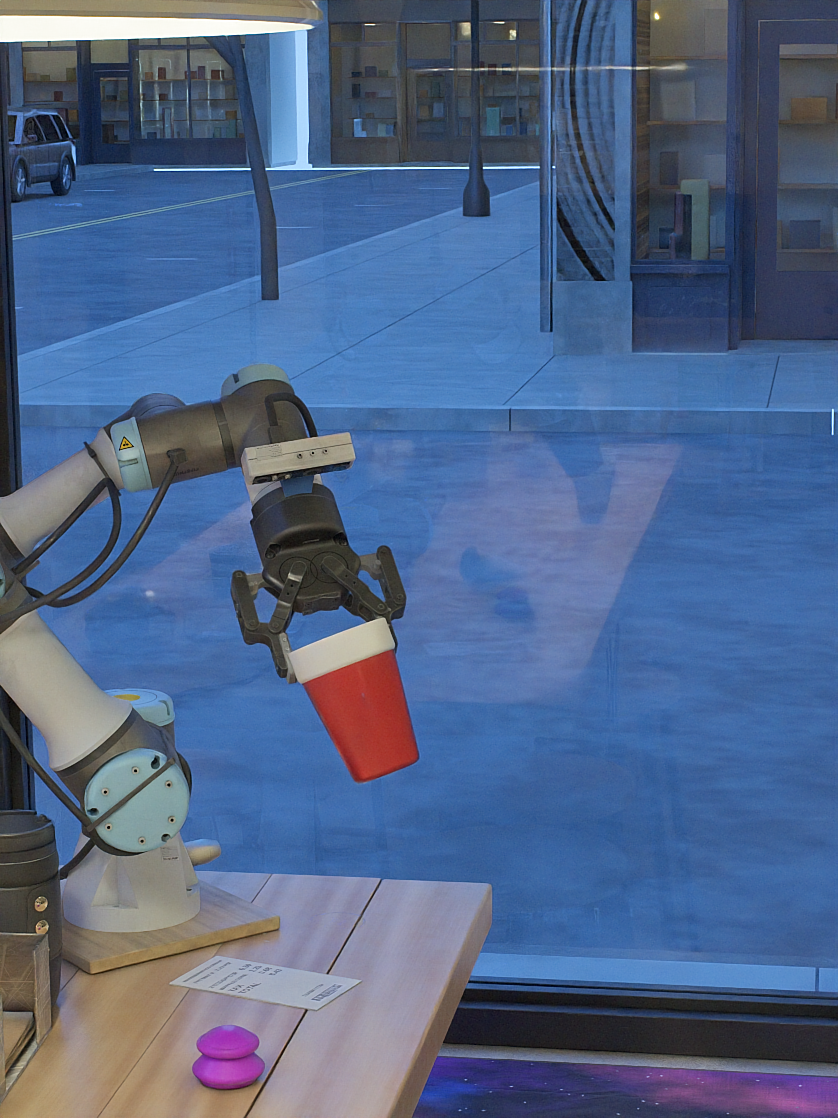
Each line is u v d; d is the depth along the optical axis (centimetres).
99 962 225.9
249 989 221.5
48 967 211.5
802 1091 274.2
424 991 220.8
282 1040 209.9
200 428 216.0
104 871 233.3
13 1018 210.6
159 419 216.6
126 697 235.6
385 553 212.0
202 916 237.1
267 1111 195.4
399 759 201.1
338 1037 210.4
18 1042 206.3
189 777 228.7
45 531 227.0
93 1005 218.4
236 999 219.4
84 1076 202.7
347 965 227.5
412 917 240.4
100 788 218.8
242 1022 214.0
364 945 232.8
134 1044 209.4
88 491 226.3
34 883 213.7
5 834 212.2
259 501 212.3
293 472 208.0
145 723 223.3
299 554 211.1
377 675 200.8
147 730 222.7
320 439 208.6
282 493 211.4
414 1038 209.9
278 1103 196.9
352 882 251.2
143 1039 210.4
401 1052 206.9
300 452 207.9
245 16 95.2
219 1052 198.7
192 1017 215.3
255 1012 216.3
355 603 210.1
